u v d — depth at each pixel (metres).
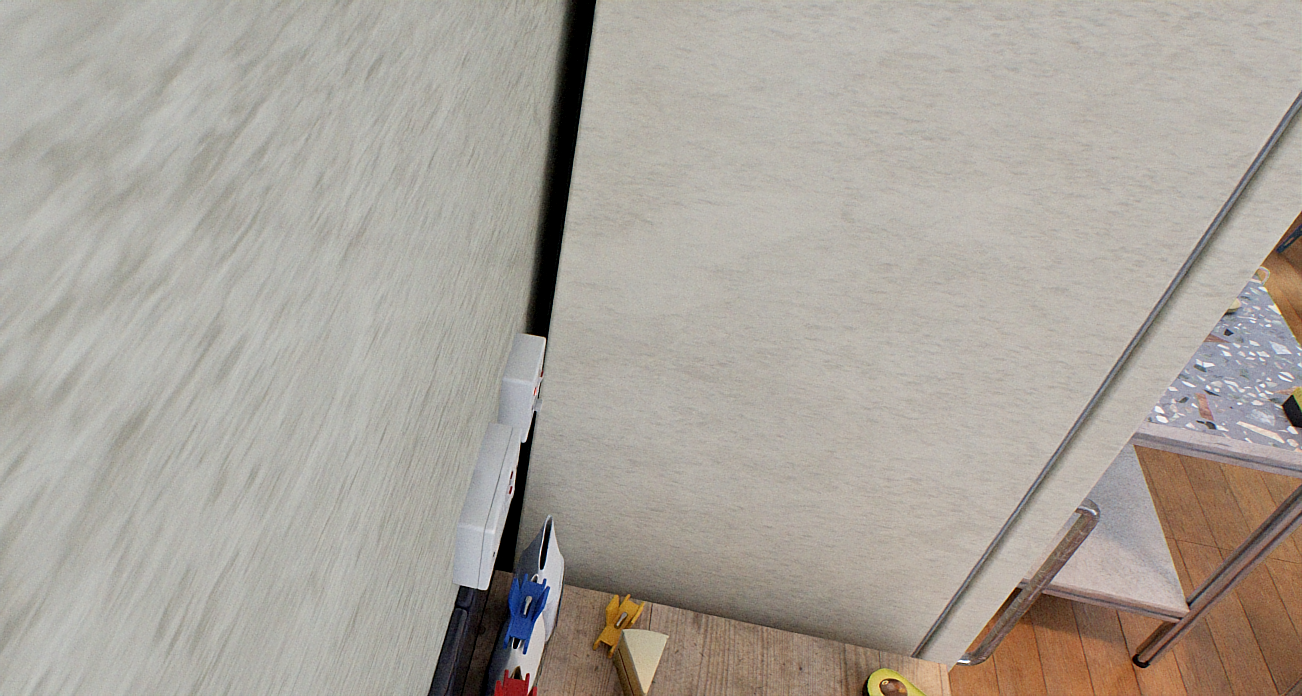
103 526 0.193
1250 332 1.998
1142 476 2.391
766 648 1.267
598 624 1.299
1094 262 0.863
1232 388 1.865
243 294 0.241
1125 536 2.249
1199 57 0.721
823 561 1.242
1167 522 2.588
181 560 0.237
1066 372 0.950
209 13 0.189
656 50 0.848
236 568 0.280
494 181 0.640
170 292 0.200
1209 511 2.615
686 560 1.315
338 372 0.347
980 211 0.863
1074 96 0.770
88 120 0.156
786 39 0.808
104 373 0.180
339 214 0.307
